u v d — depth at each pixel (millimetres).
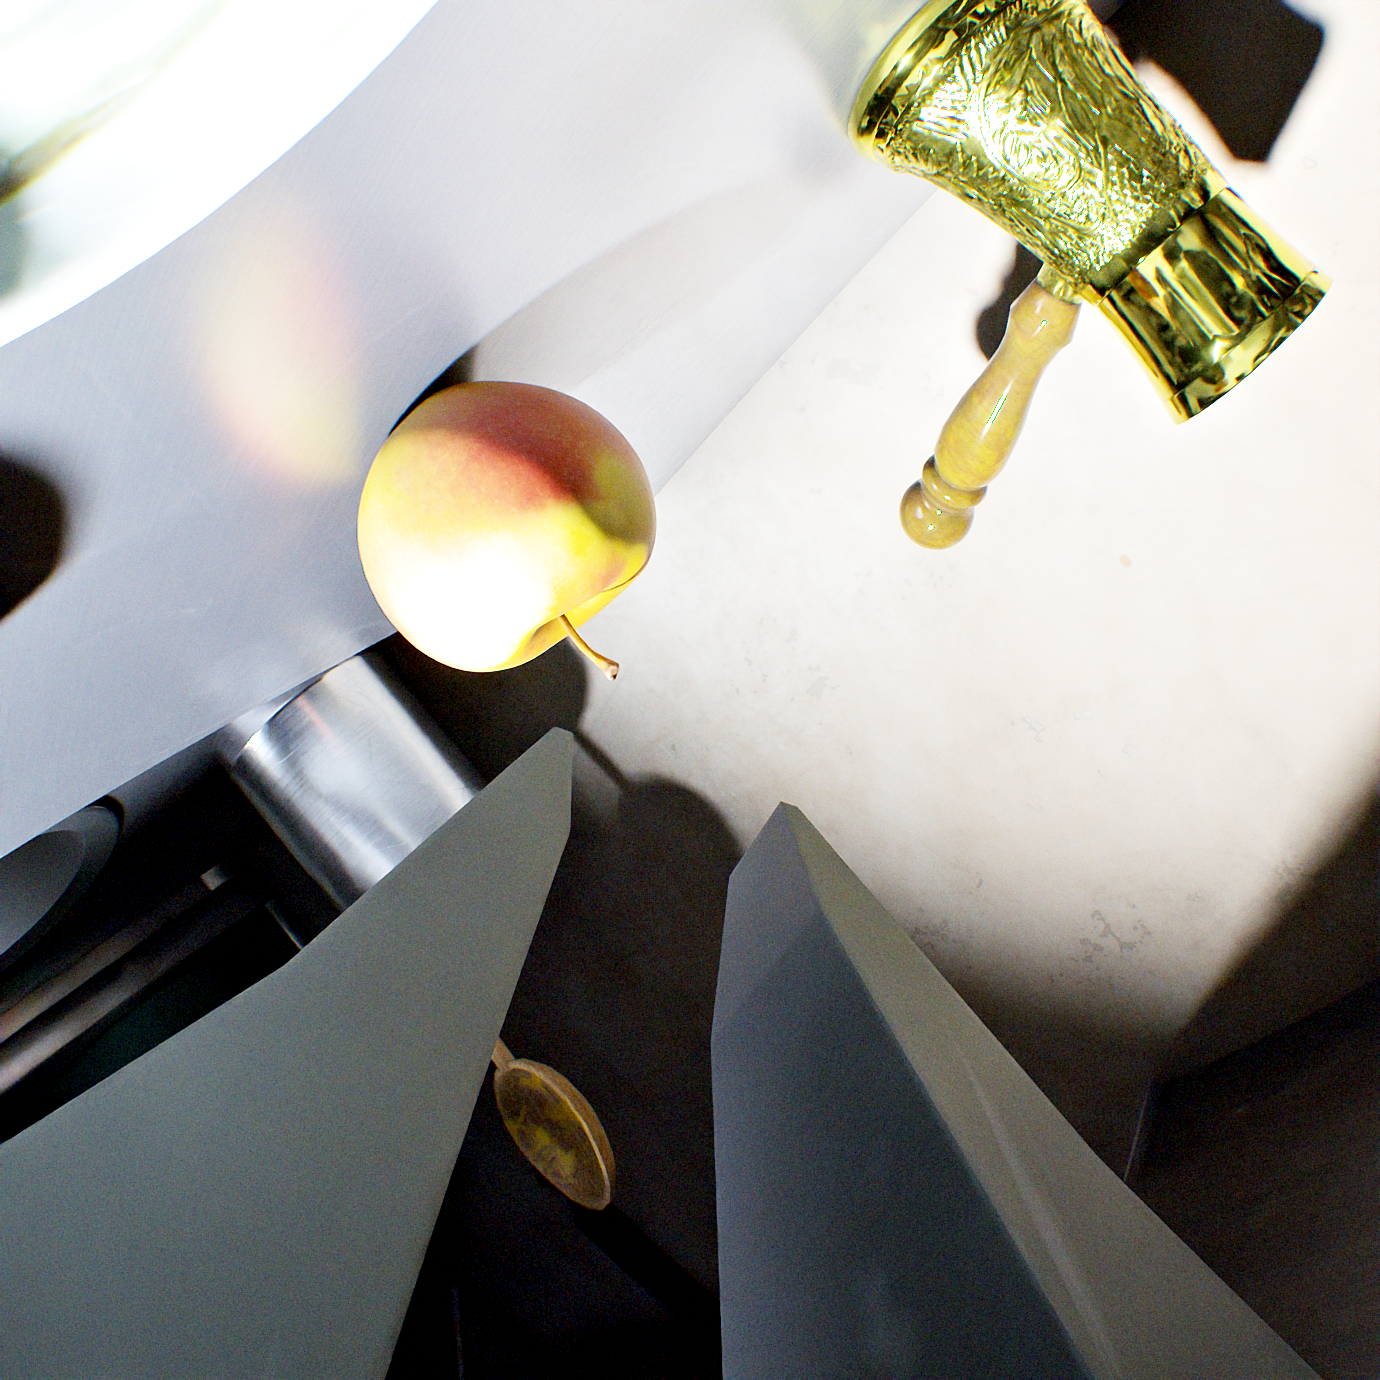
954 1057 57
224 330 135
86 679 186
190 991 733
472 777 490
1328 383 318
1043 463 385
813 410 422
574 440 195
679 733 521
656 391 326
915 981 64
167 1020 700
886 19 195
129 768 242
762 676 485
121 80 70
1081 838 437
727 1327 64
